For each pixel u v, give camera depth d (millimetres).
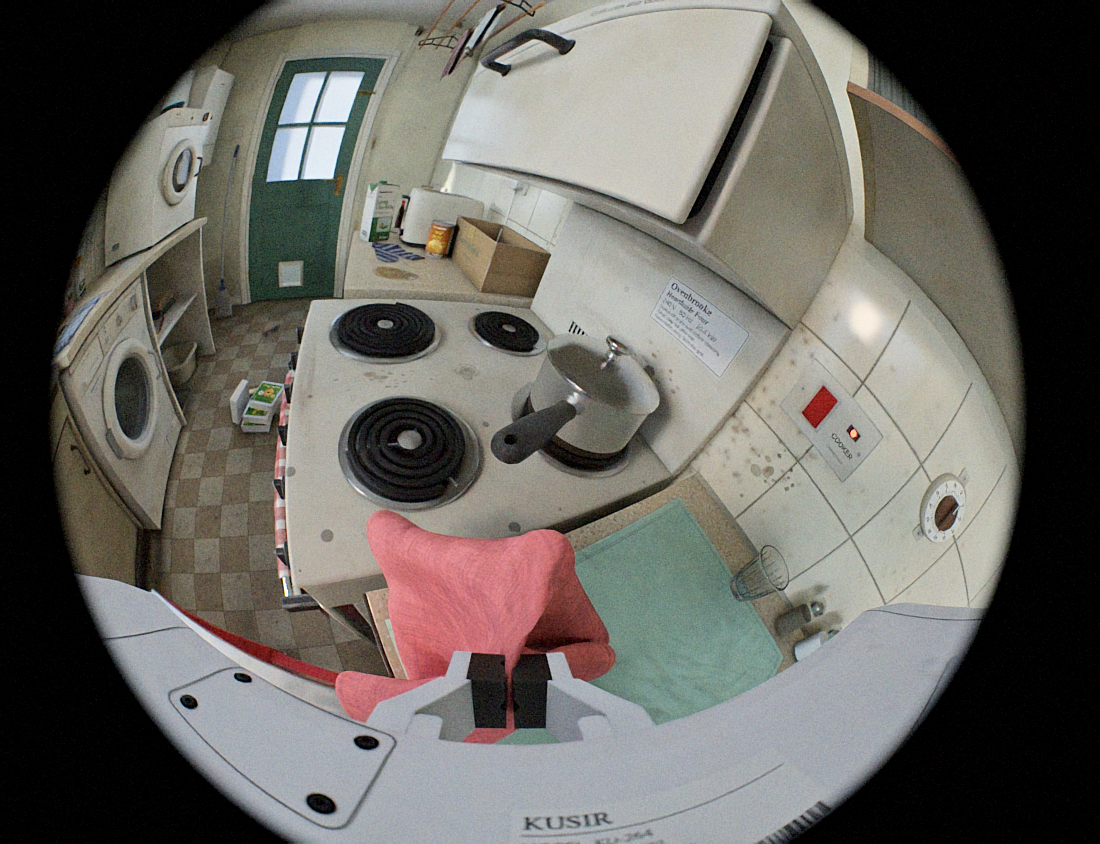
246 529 768
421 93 1248
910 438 180
